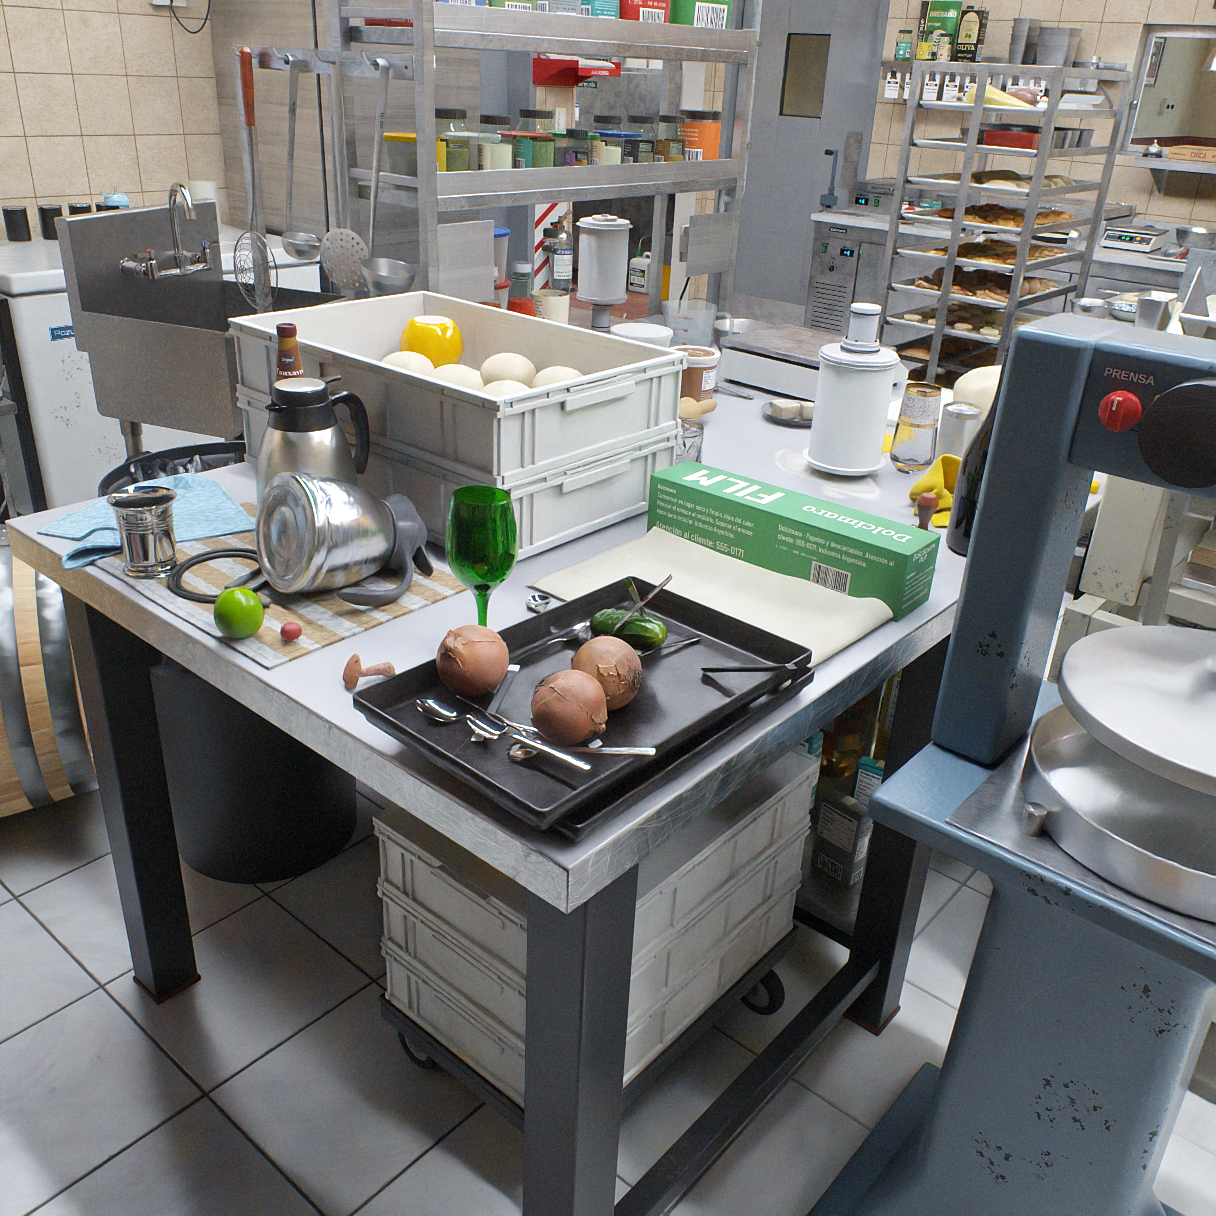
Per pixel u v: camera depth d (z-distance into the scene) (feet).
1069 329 3.745
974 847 3.955
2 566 7.040
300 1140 5.702
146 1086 5.950
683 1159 5.076
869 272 17.992
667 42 7.672
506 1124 5.845
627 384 5.176
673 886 5.108
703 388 7.424
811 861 6.823
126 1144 5.633
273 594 4.618
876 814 4.194
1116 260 15.405
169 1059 6.116
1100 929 4.056
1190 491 3.599
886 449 6.834
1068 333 3.691
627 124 25.578
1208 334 4.591
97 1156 5.565
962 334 11.697
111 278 9.129
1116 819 4.077
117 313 9.262
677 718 3.724
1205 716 3.705
